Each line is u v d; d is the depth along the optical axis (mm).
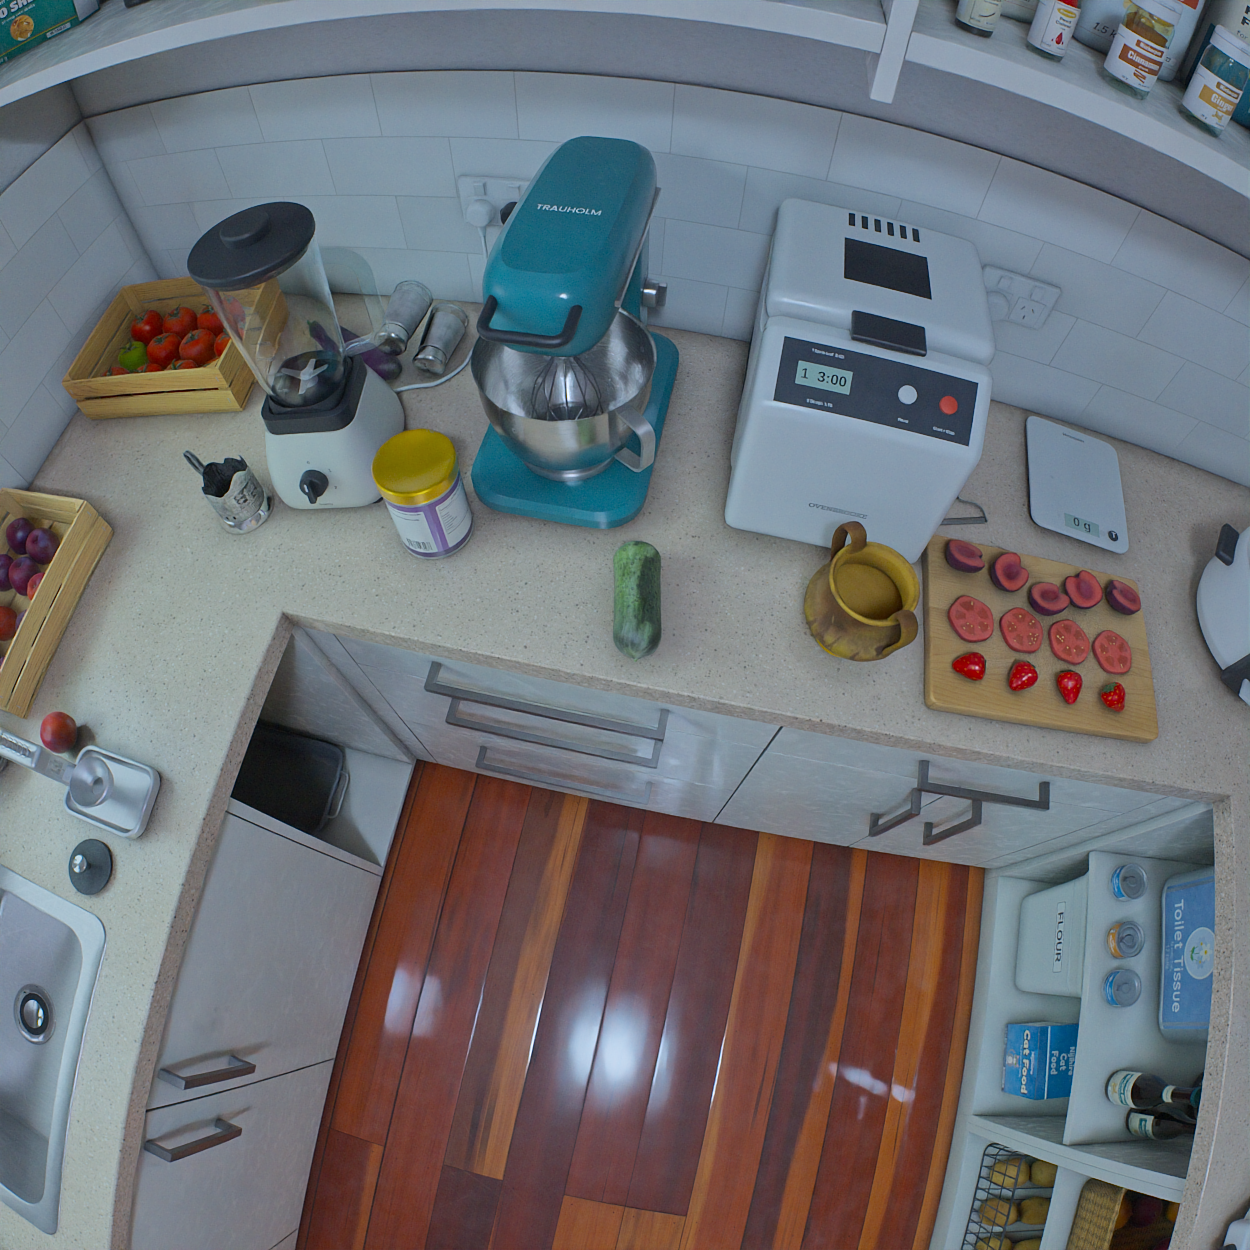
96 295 944
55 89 664
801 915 1554
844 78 652
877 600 820
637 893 1568
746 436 739
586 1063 1407
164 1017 661
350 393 791
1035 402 1007
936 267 716
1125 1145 861
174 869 699
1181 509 964
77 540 807
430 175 863
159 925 672
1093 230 719
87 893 671
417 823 1615
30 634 747
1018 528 926
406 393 990
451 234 956
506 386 873
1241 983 661
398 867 1570
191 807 730
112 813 710
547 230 628
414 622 836
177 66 693
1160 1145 828
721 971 1499
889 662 834
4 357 792
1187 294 742
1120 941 1013
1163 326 802
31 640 750
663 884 1578
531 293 602
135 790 724
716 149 769
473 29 663
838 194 789
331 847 1141
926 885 1585
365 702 1196
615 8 413
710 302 997
